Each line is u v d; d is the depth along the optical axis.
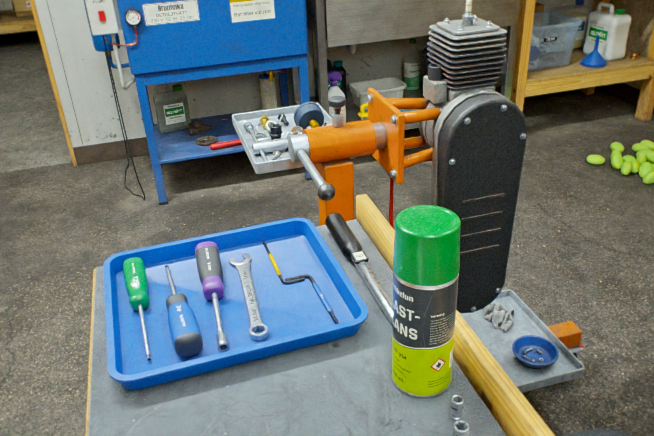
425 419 0.641
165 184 2.946
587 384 1.732
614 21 3.136
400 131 1.158
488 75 1.212
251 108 3.293
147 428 0.647
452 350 0.657
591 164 2.928
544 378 1.476
